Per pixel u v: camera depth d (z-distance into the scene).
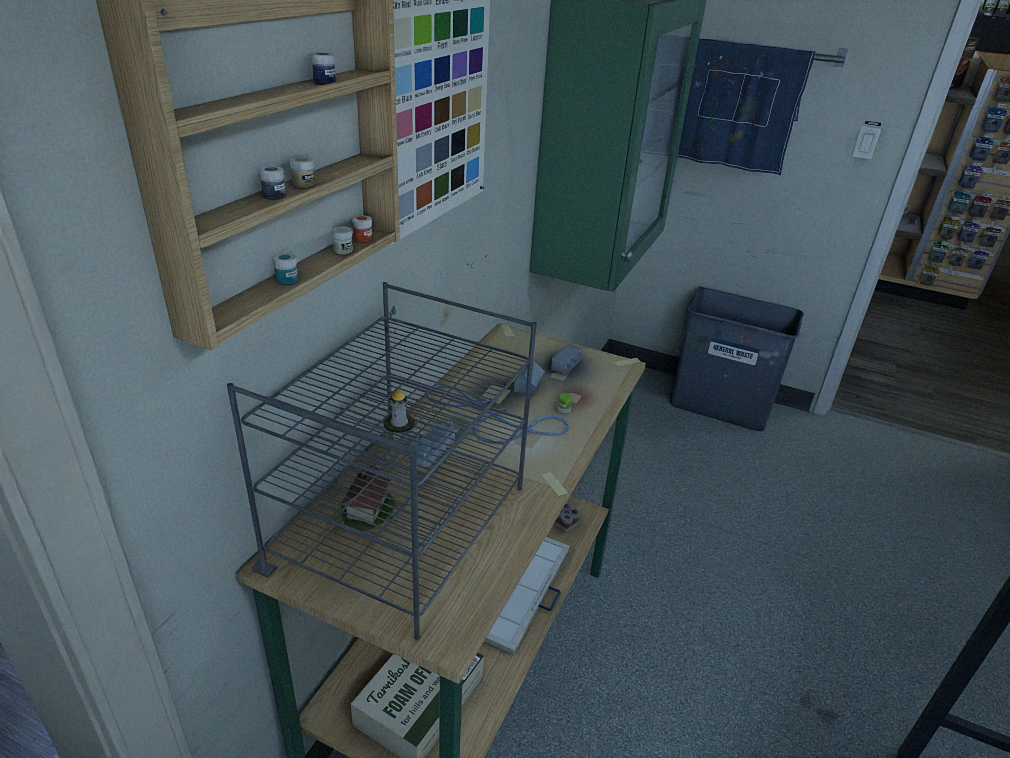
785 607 2.346
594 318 3.214
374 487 1.325
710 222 3.117
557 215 2.120
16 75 0.719
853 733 1.985
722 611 2.317
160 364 0.991
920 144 2.641
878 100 2.641
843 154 2.774
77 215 0.820
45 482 0.857
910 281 4.409
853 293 3.005
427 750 1.534
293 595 1.239
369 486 1.317
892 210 2.782
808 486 2.877
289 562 1.301
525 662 1.750
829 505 2.787
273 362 1.216
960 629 2.313
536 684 2.055
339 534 1.298
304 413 1.022
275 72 1.038
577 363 1.949
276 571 1.281
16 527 0.839
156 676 1.127
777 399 3.377
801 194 2.907
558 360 1.885
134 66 0.791
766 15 2.663
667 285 3.343
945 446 3.165
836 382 3.213
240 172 1.029
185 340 0.989
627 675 2.098
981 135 3.916
